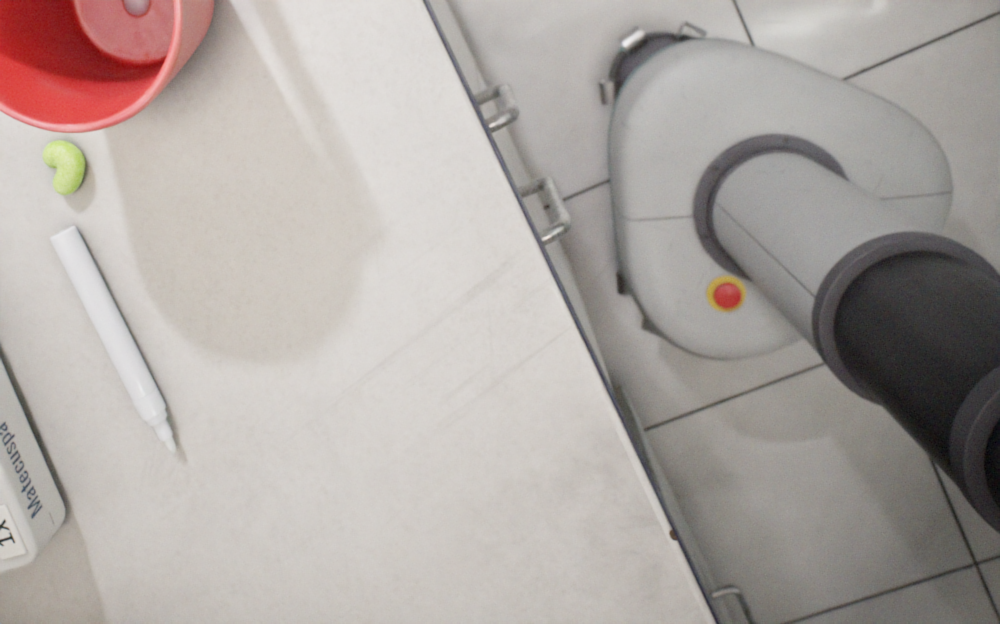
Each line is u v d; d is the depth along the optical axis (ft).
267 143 1.467
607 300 4.469
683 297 3.548
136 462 1.605
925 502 4.446
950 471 1.824
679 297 3.550
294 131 1.457
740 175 3.292
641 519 1.501
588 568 1.530
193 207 1.504
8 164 1.533
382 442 1.537
